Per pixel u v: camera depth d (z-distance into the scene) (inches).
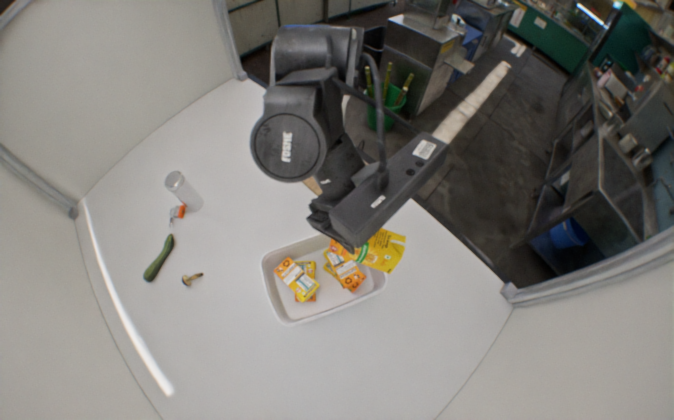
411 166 7.72
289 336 23.37
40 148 18.53
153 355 21.23
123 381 17.49
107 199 29.57
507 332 21.72
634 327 6.61
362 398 20.70
